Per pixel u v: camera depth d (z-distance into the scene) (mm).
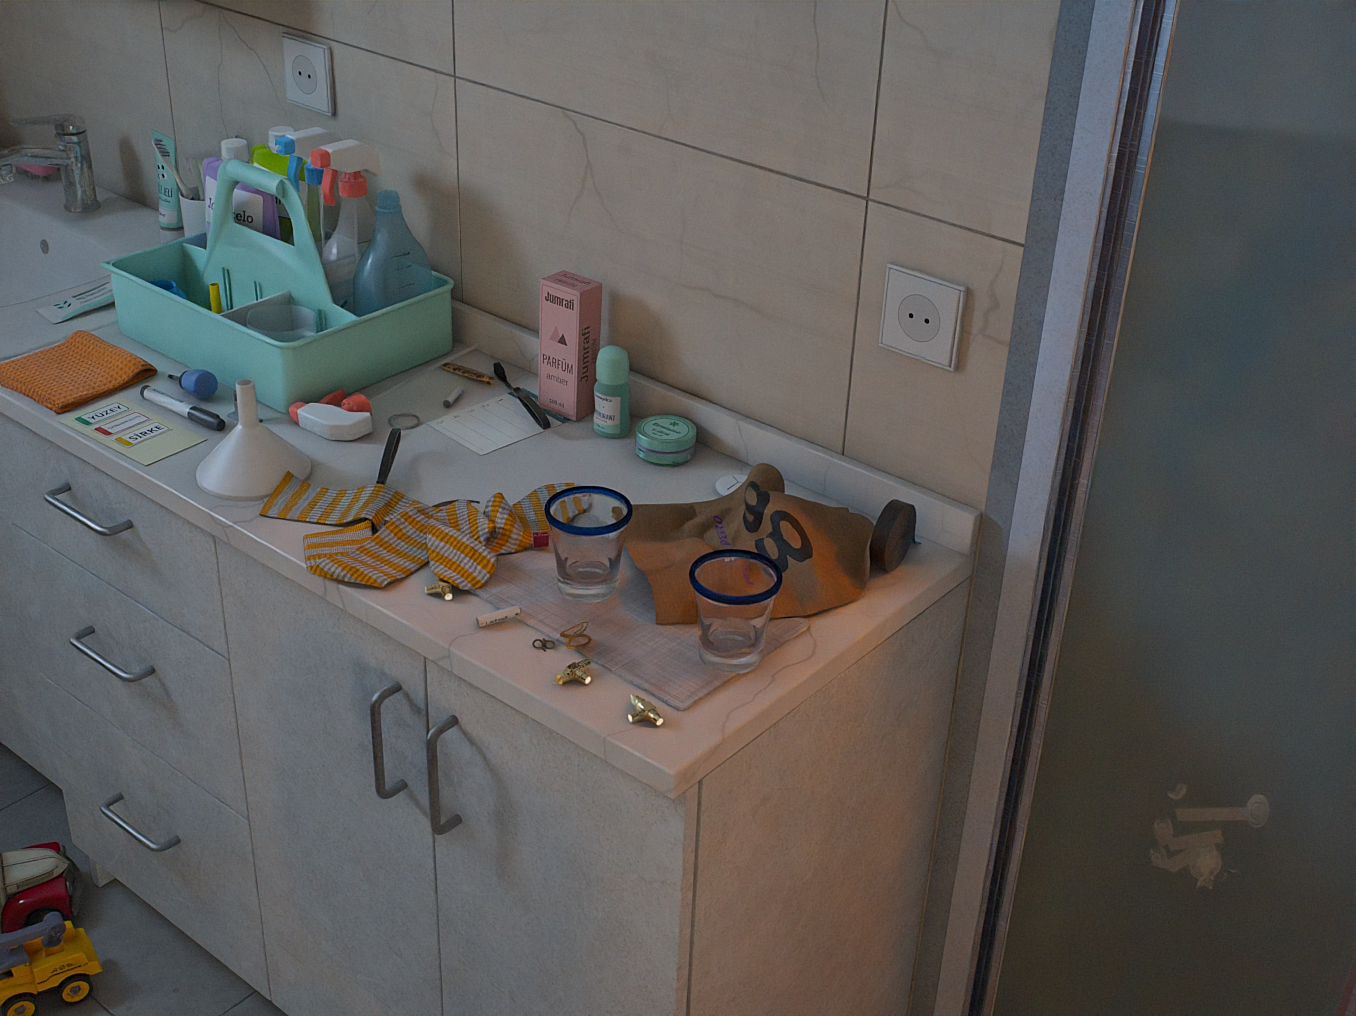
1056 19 1478
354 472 1853
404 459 1883
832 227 1723
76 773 2321
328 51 2134
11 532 2259
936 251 1651
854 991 1931
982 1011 2039
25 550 2155
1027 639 1763
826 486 1838
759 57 1703
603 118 1875
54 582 2134
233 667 1905
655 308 1932
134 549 1955
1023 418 1658
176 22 2330
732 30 1713
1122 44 1444
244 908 2128
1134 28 1439
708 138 1787
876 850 1832
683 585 1624
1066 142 1516
